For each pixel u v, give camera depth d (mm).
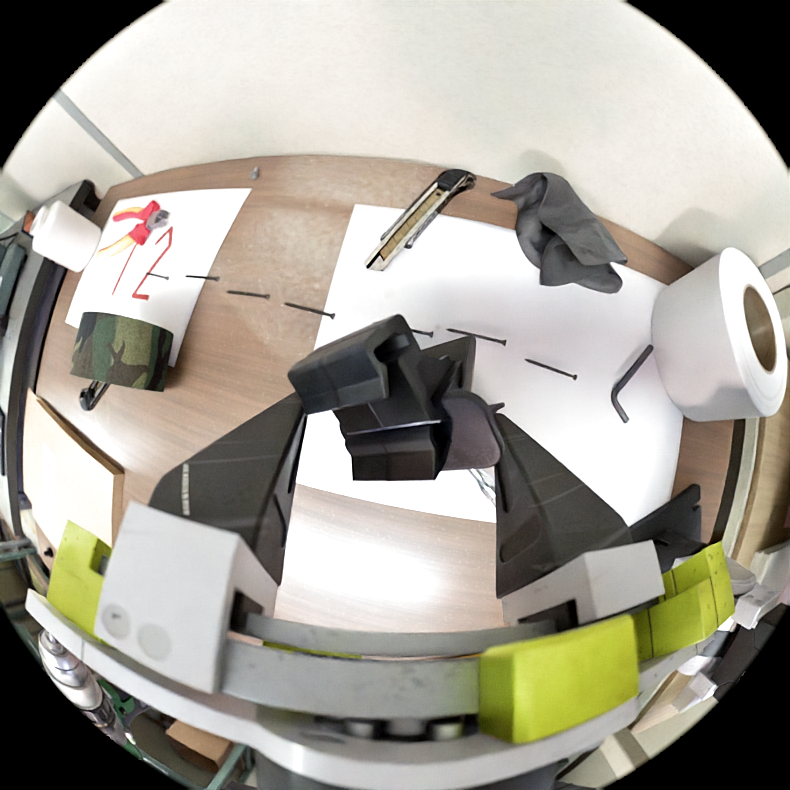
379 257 263
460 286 262
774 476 200
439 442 93
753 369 135
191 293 278
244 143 277
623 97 119
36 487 252
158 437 264
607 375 247
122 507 258
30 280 264
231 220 286
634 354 247
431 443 83
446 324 259
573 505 71
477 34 116
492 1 79
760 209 108
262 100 209
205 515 53
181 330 274
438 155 269
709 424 232
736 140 71
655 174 176
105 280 294
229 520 54
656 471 233
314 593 239
